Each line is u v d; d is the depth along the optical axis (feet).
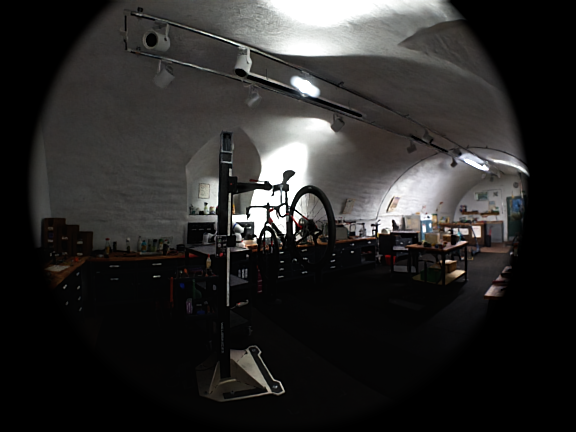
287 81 8.530
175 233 12.880
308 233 6.045
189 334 8.140
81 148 9.012
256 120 10.821
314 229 5.799
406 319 9.126
